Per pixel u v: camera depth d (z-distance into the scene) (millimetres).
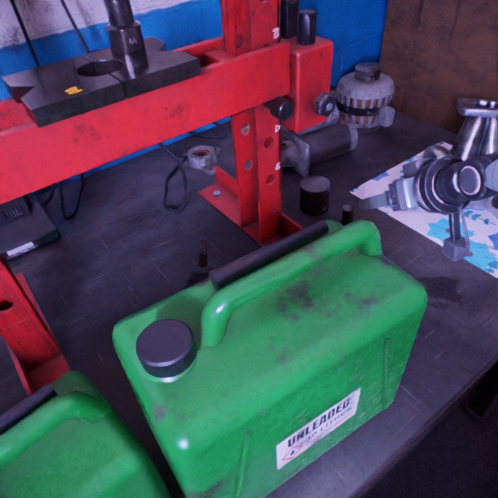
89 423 405
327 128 991
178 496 517
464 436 1360
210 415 342
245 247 834
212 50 631
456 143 915
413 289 425
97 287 778
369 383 466
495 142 850
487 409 1367
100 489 367
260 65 591
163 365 346
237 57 568
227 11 604
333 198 932
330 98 651
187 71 516
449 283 737
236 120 715
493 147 854
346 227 424
